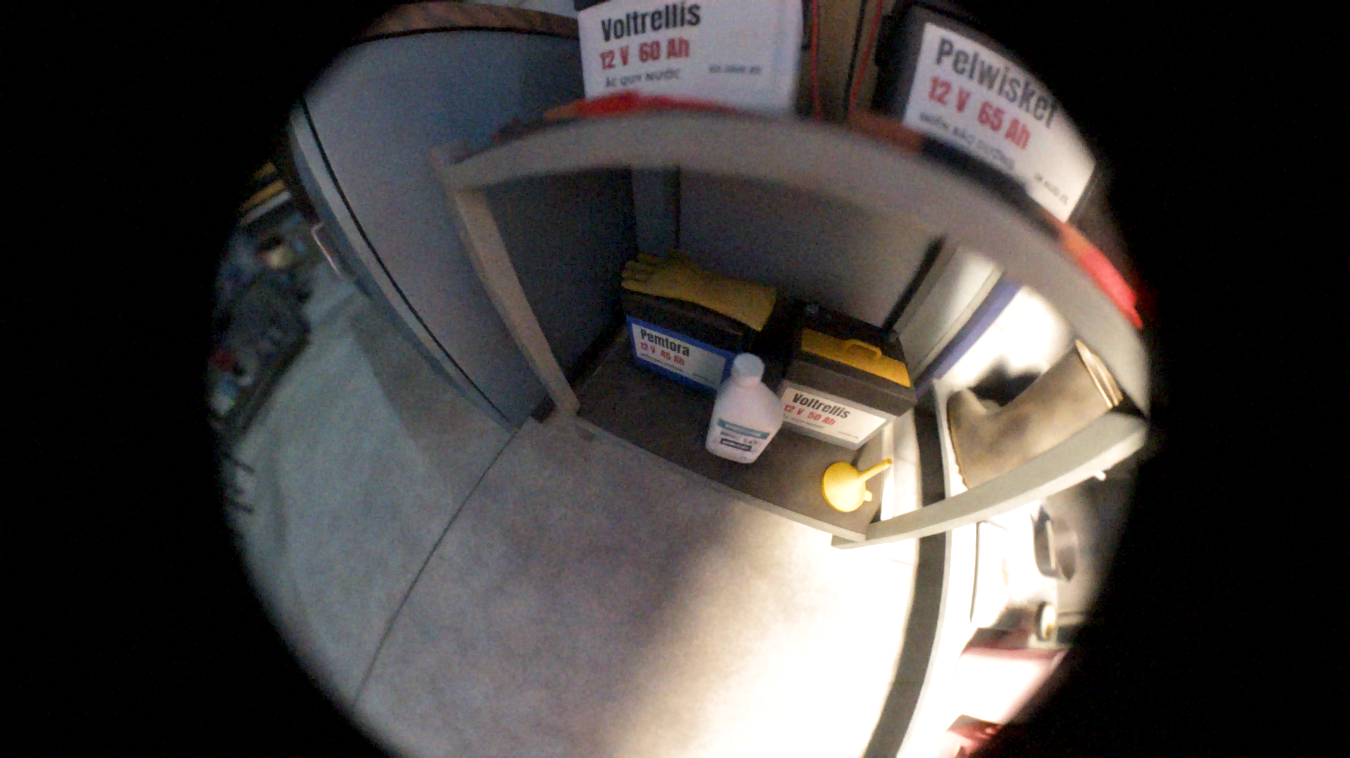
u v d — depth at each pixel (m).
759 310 0.388
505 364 0.459
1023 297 0.290
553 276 0.494
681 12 0.098
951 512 0.205
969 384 0.525
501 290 0.273
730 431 0.384
